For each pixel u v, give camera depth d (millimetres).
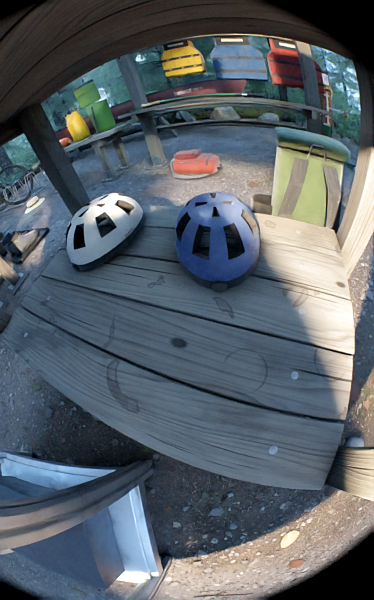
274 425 216
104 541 164
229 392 267
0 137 344
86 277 504
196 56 594
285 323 297
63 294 493
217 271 343
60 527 88
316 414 197
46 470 316
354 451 110
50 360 388
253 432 221
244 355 292
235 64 556
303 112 590
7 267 975
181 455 231
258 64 477
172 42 506
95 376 342
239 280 357
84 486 185
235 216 324
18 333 465
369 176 162
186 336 340
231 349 304
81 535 148
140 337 364
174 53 612
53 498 127
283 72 437
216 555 172
